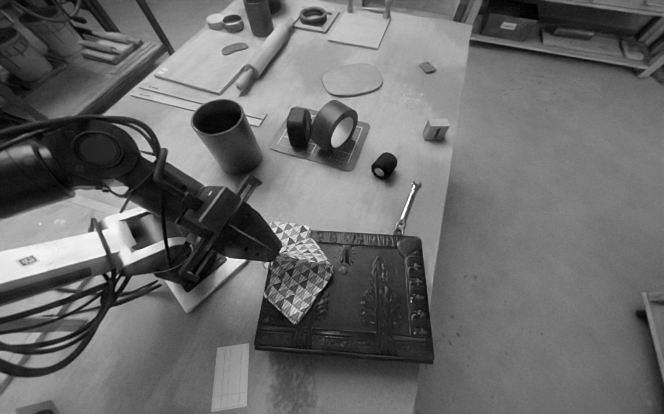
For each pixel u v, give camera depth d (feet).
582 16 6.881
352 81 2.439
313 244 1.366
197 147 2.072
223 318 1.425
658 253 4.145
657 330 3.219
